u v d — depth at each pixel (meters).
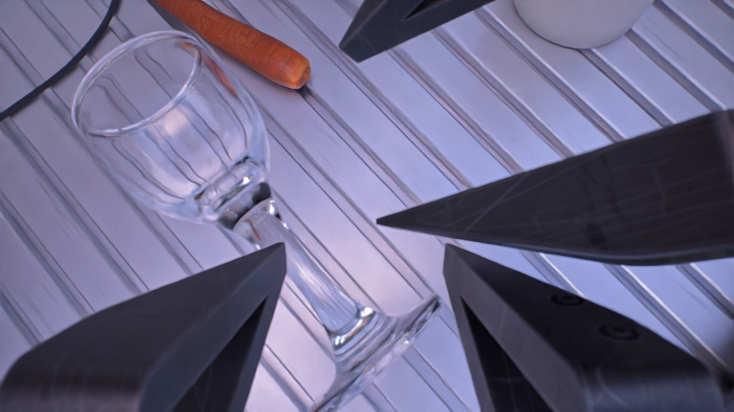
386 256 0.362
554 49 0.384
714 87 0.377
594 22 0.350
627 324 0.087
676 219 0.077
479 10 0.399
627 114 0.373
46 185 0.362
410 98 0.375
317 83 0.378
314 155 0.366
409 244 0.351
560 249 0.090
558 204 0.091
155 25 0.389
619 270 0.357
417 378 0.332
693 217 0.076
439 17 0.138
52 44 0.385
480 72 0.390
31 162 0.369
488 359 0.116
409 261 0.349
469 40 0.386
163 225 0.366
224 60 0.382
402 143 0.368
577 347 0.079
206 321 0.089
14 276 0.346
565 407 0.075
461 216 0.107
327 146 0.367
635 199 0.082
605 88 0.377
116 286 0.345
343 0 0.405
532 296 0.101
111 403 0.068
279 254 0.137
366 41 0.138
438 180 0.362
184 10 0.369
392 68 0.381
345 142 0.368
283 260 0.142
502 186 0.100
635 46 0.385
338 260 0.349
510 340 0.096
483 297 0.111
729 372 0.335
